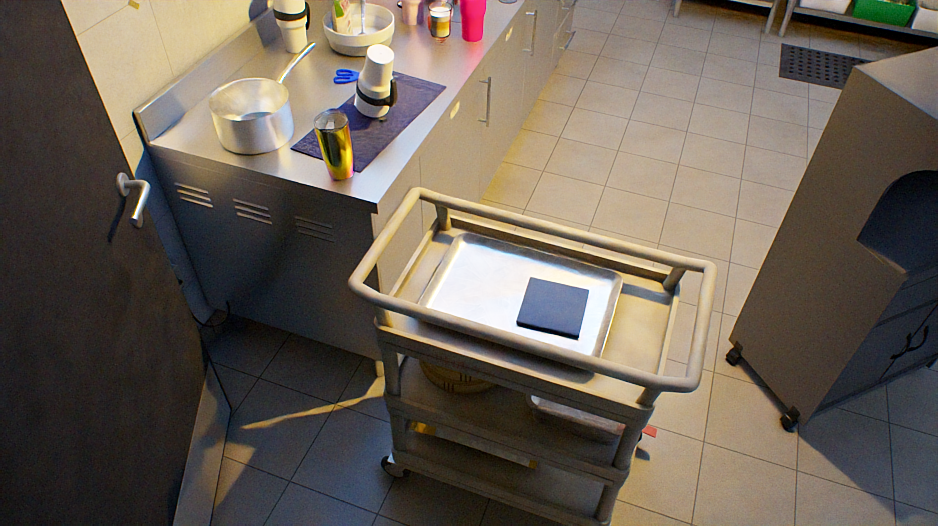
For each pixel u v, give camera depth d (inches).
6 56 42.59
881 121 65.35
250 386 92.15
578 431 66.82
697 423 90.19
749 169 129.61
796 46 164.68
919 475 85.66
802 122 141.62
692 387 53.78
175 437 68.63
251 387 92.04
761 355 91.66
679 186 125.29
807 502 82.77
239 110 77.50
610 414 58.18
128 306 59.11
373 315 81.88
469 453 78.78
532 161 129.22
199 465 75.18
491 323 62.71
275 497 81.28
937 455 87.73
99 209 54.49
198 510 74.08
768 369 91.11
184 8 74.81
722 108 144.36
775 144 135.70
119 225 58.04
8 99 42.65
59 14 49.32
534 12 107.03
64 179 49.20
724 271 110.22
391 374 66.86
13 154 42.98
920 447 88.50
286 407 90.03
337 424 88.49
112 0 65.35
